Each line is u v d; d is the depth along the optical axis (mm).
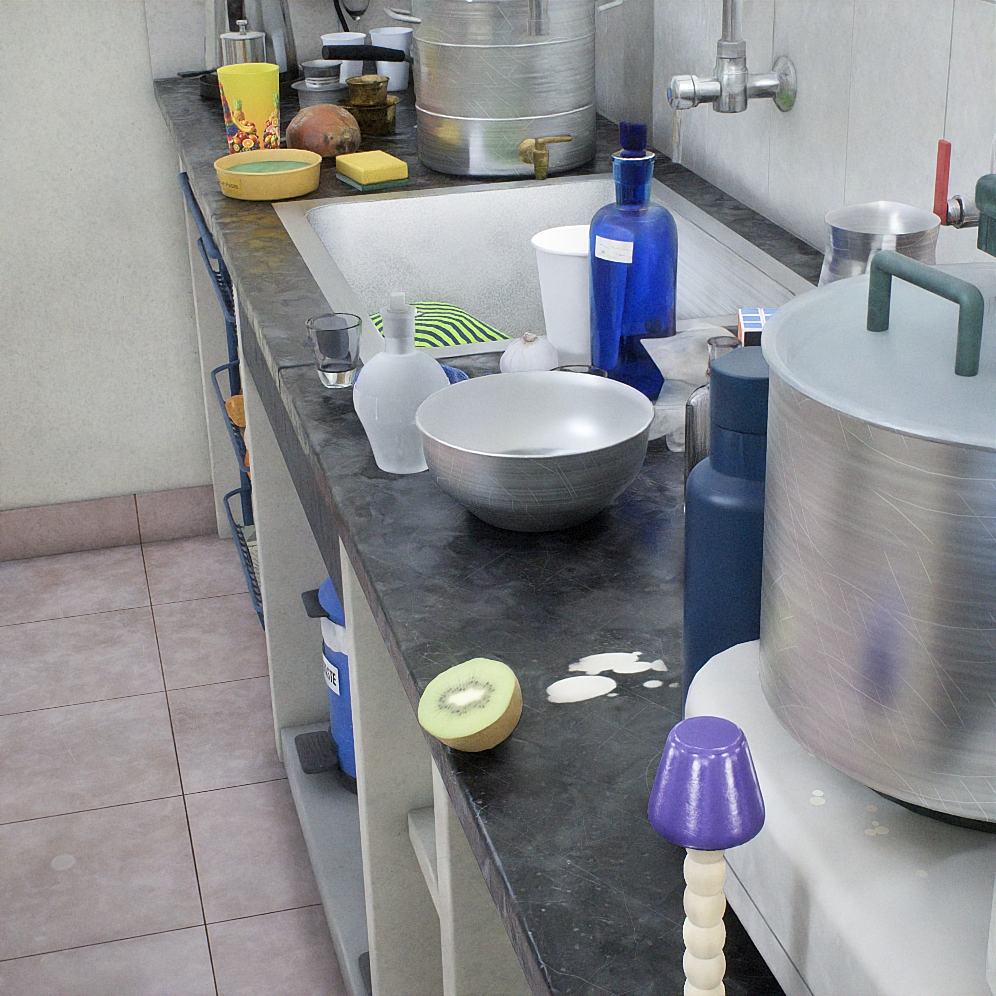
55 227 2989
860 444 662
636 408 1291
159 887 2272
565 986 797
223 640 2887
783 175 1951
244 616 2964
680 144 1903
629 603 1142
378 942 1692
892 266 694
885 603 676
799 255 1870
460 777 959
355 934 2077
